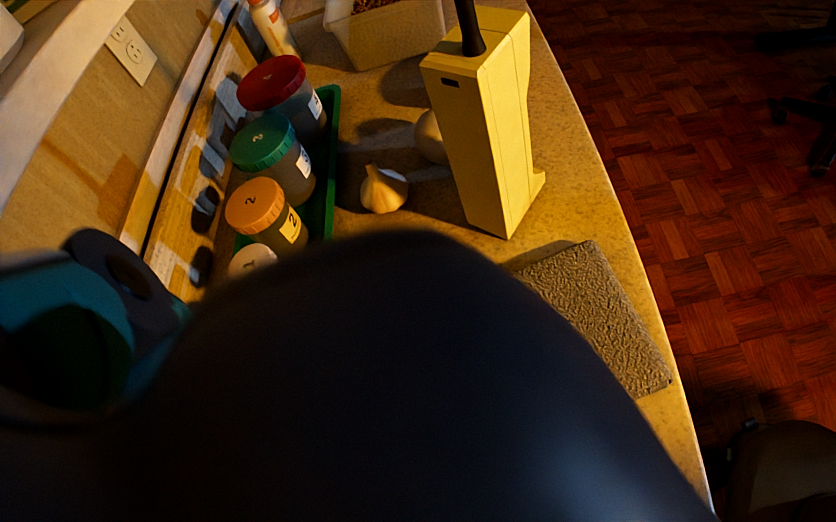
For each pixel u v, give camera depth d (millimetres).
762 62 1598
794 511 672
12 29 156
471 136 362
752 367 1062
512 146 390
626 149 1568
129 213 492
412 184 557
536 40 645
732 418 1015
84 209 437
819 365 993
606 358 362
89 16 171
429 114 526
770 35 1591
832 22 1485
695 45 1753
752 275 1190
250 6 708
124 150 512
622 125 1632
